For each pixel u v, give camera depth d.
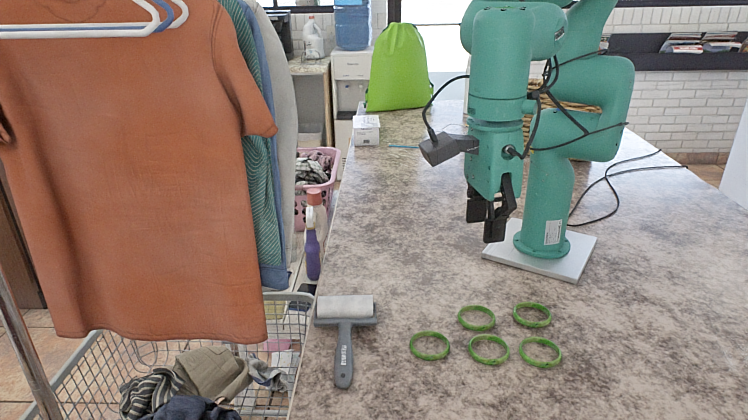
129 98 0.808
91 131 0.838
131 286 0.970
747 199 2.704
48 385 0.678
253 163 0.957
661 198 1.385
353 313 0.903
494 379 0.792
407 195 1.438
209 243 0.928
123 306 0.999
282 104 1.048
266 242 1.012
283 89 1.033
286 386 1.313
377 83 2.220
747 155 2.704
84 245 0.968
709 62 3.652
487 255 1.111
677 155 4.035
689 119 3.913
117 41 0.768
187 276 0.965
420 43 2.206
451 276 1.057
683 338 0.869
